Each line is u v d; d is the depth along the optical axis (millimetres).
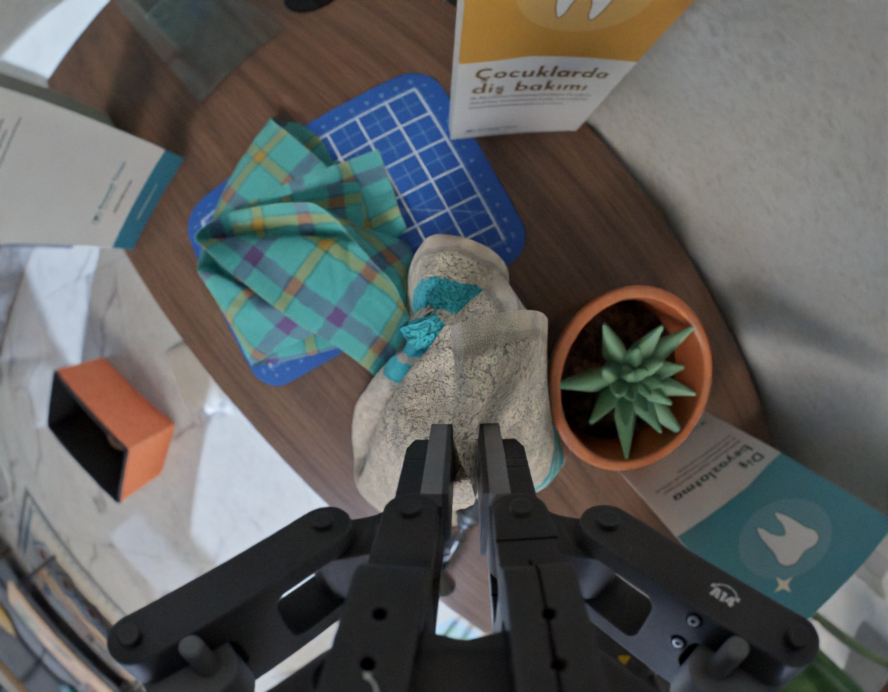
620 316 215
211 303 277
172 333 1018
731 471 206
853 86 53
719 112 141
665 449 202
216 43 229
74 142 138
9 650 881
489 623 331
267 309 244
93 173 172
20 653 965
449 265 162
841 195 99
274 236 251
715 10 87
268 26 227
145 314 1008
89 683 981
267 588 56
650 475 260
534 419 152
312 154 240
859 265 111
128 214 235
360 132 248
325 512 75
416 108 243
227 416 1062
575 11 104
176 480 1118
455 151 249
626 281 266
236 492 1113
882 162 63
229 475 1102
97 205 195
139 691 1549
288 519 1124
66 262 975
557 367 194
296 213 243
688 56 127
